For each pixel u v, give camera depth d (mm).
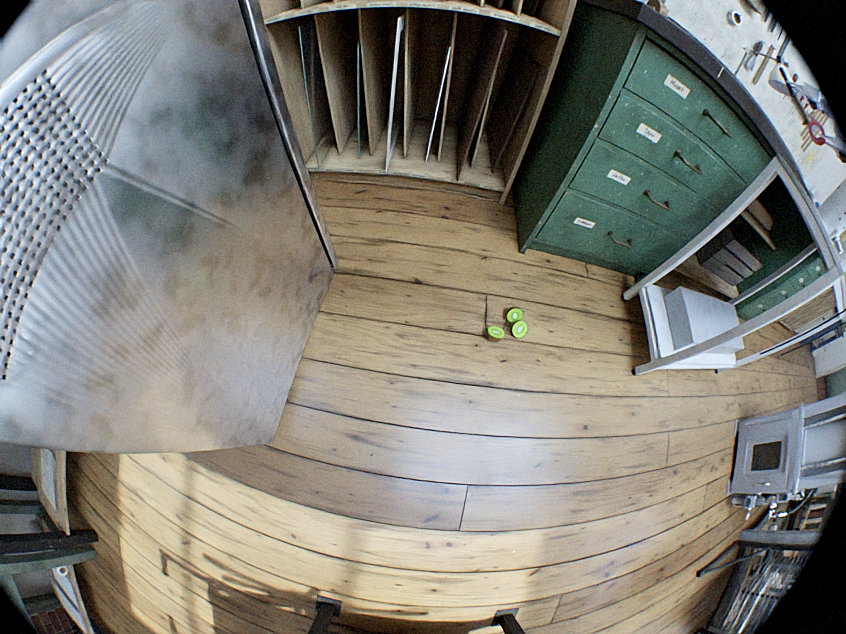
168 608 367
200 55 163
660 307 694
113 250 173
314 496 648
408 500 647
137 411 230
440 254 937
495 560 557
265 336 543
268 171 397
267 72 280
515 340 820
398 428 726
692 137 288
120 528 491
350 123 1043
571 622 393
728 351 565
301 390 767
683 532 449
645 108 307
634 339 806
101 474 575
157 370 266
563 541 557
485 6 431
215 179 291
